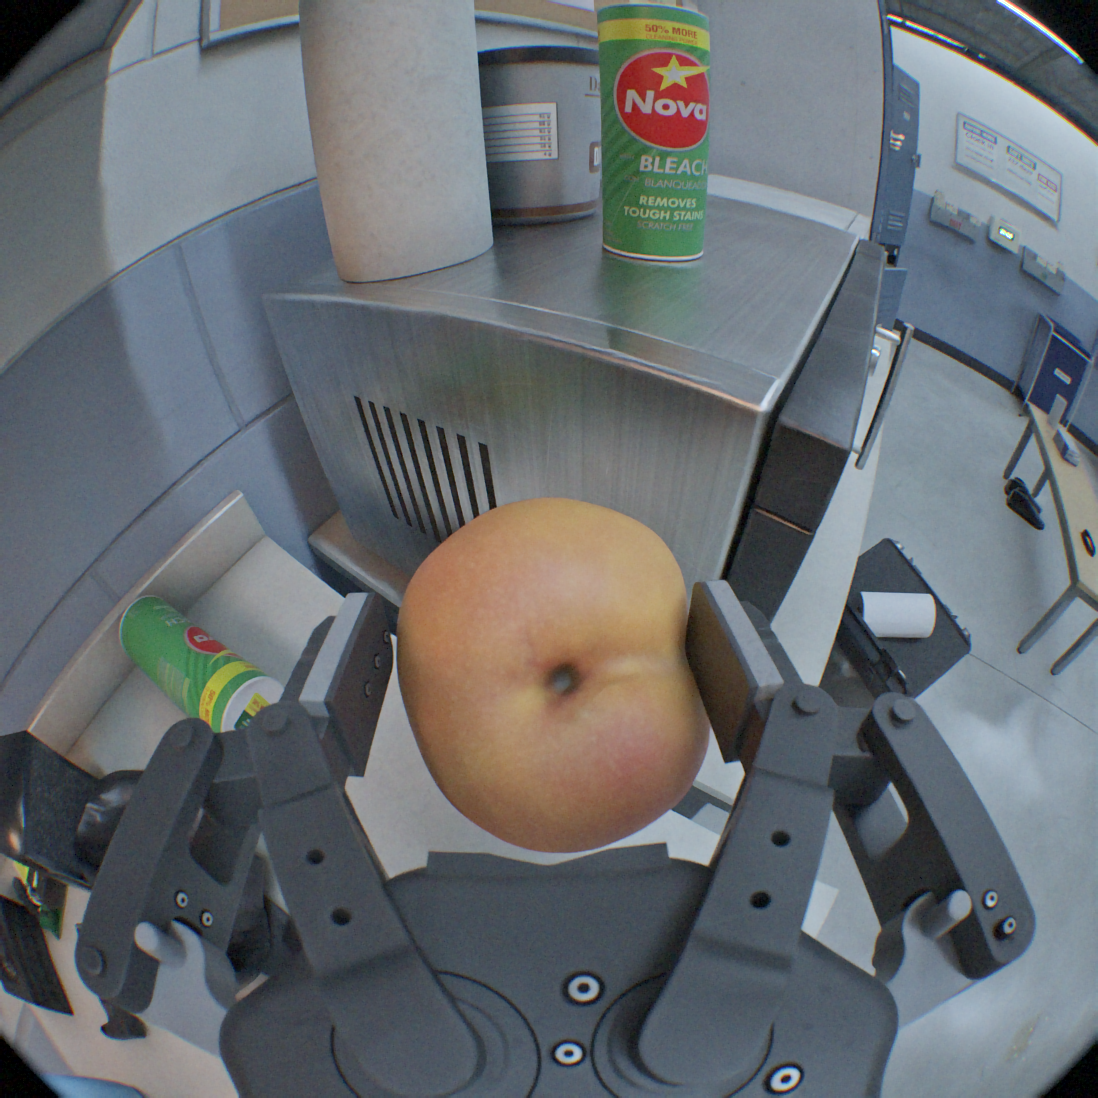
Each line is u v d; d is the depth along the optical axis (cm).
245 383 38.9
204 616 40.3
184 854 5.2
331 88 16.1
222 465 40.5
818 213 57.8
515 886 5.2
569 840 9.7
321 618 39.9
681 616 11.7
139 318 26.4
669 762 9.7
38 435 22.0
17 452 20.4
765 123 72.1
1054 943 47.2
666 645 11.2
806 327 20.5
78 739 30.5
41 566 25.5
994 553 153.8
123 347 26.4
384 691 11.1
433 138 20.3
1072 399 185.6
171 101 15.8
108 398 27.1
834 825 101.4
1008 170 133.0
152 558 36.8
